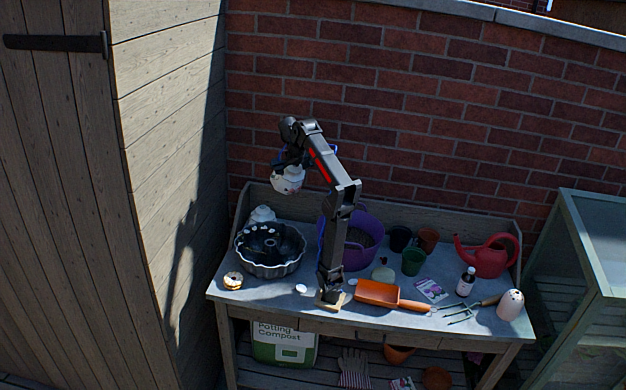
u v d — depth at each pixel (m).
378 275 1.351
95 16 0.676
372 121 1.412
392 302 1.271
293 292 1.279
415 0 1.166
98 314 1.172
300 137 1.112
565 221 1.311
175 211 1.140
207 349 1.595
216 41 1.248
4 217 1.012
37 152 0.865
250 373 1.600
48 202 0.946
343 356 1.710
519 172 1.429
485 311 1.260
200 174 1.306
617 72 1.182
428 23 1.214
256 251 1.304
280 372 1.624
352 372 1.632
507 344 1.214
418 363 1.722
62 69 0.741
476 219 1.521
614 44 1.121
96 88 0.755
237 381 1.555
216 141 1.416
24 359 1.491
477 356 1.805
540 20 1.131
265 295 1.253
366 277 1.377
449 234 1.573
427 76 1.303
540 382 1.267
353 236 1.485
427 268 1.445
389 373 1.665
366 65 1.313
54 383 1.564
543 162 1.393
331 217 1.053
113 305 1.128
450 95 1.324
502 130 1.357
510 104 1.306
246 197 1.550
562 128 1.316
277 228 1.468
